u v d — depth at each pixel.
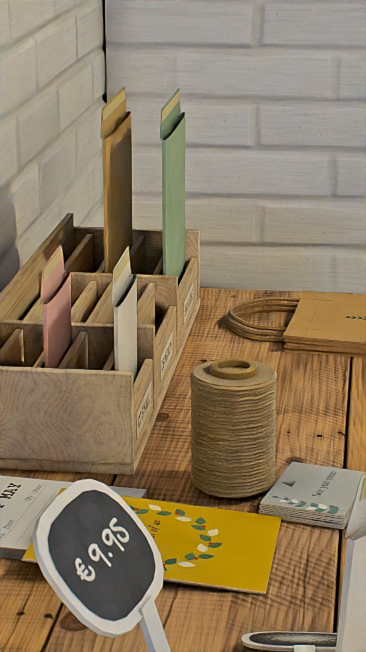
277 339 1.348
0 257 1.421
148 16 1.888
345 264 1.955
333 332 1.334
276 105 1.905
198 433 1.019
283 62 1.886
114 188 1.307
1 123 1.407
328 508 0.991
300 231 1.948
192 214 1.960
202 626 0.863
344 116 1.896
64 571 0.452
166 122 1.293
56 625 0.865
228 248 1.971
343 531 0.983
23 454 1.075
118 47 1.908
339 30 1.864
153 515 0.985
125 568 0.481
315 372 1.273
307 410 1.189
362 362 1.298
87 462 1.071
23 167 1.502
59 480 1.060
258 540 0.962
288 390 1.232
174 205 1.321
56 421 1.064
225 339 1.357
